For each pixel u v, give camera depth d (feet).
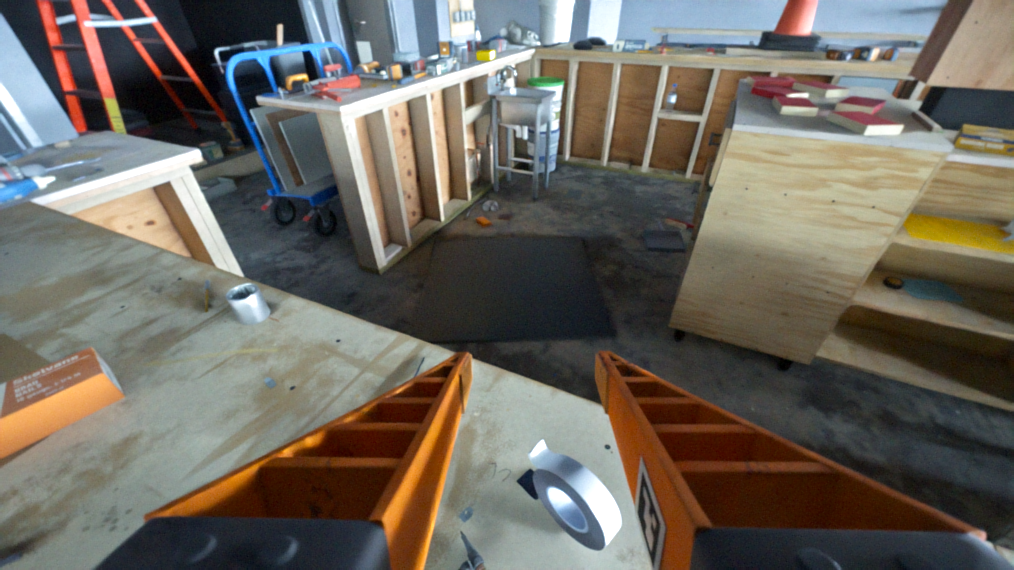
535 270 7.966
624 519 1.325
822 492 0.235
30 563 1.239
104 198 3.927
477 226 9.590
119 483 1.437
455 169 10.034
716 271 5.385
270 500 0.261
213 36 14.811
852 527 0.228
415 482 0.255
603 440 1.555
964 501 4.420
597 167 12.462
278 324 2.110
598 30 18.181
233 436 1.585
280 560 0.180
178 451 1.535
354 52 19.240
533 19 17.587
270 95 6.572
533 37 11.714
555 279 7.715
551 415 1.648
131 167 4.006
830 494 0.235
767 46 9.551
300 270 8.165
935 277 5.310
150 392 1.761
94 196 3.857
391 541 0.211
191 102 15.764
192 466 1.486
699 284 5.595
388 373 1.836
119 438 1.582
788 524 0.243
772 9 18.092
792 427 5.175
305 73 13.273
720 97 10.485
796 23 9.292
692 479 0.238
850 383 5.734
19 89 7.495
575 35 17.234
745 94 5.544
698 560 0.188
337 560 0.181
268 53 8.048
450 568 1.218
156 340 2.024
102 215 4.299
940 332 5.645
